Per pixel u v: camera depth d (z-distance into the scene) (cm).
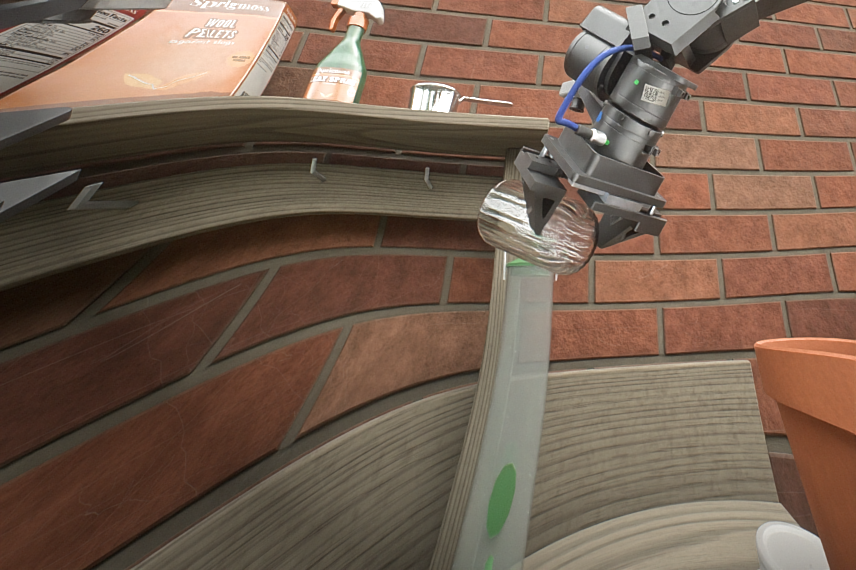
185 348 61.0
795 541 42.1
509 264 57.0
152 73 64.4
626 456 59.4
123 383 60.3
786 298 77.0
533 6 99.4
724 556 52.7
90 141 62.0
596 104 44.4
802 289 78.2
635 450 59.8
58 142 60.9
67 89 62.9
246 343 61.1
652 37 39.5
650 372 63.7
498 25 94.7
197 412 59.3
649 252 76.4
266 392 59.7
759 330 72.8
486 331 64.4
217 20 69.5
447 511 52.8
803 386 31.4
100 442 59.0
